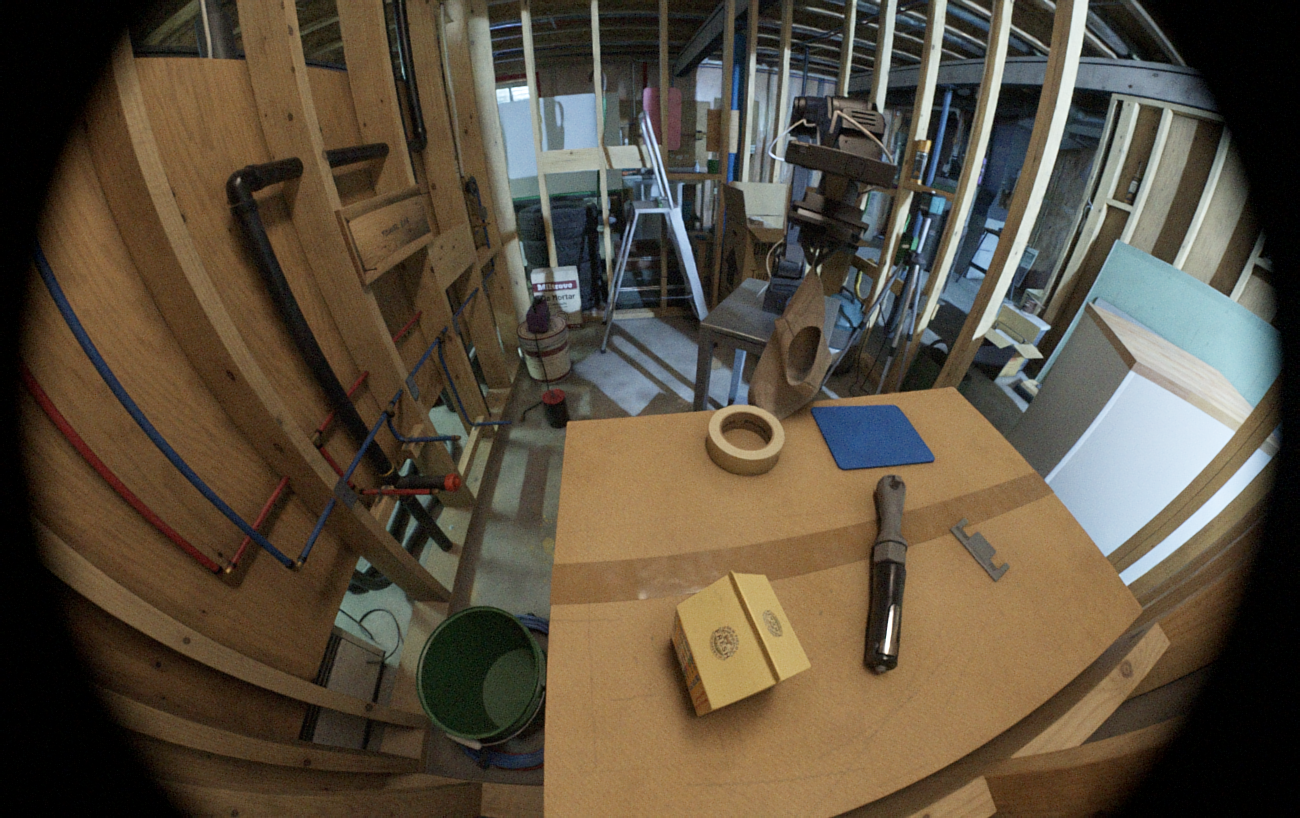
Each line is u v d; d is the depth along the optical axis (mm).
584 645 304
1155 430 564
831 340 1937
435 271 1136
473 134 1468
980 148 1047
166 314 320
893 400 590
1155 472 581
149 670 192
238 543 438
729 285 2354
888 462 469
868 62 3088
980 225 3480
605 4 2116
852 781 189
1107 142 1136
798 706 249
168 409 332
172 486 324
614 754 226
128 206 210
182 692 229
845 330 1853
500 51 2853
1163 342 693
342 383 814
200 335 357
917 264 1233
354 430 766
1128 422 634
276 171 473
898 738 209
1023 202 896
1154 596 296
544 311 1825
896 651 251
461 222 1387
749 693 179
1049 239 3279
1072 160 2622
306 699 394
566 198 2845
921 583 326
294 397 640
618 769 216
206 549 367
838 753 211
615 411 1858
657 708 257
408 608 1011
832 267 2089
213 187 385
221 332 370
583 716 251
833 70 3510
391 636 923
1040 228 3375
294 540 583
